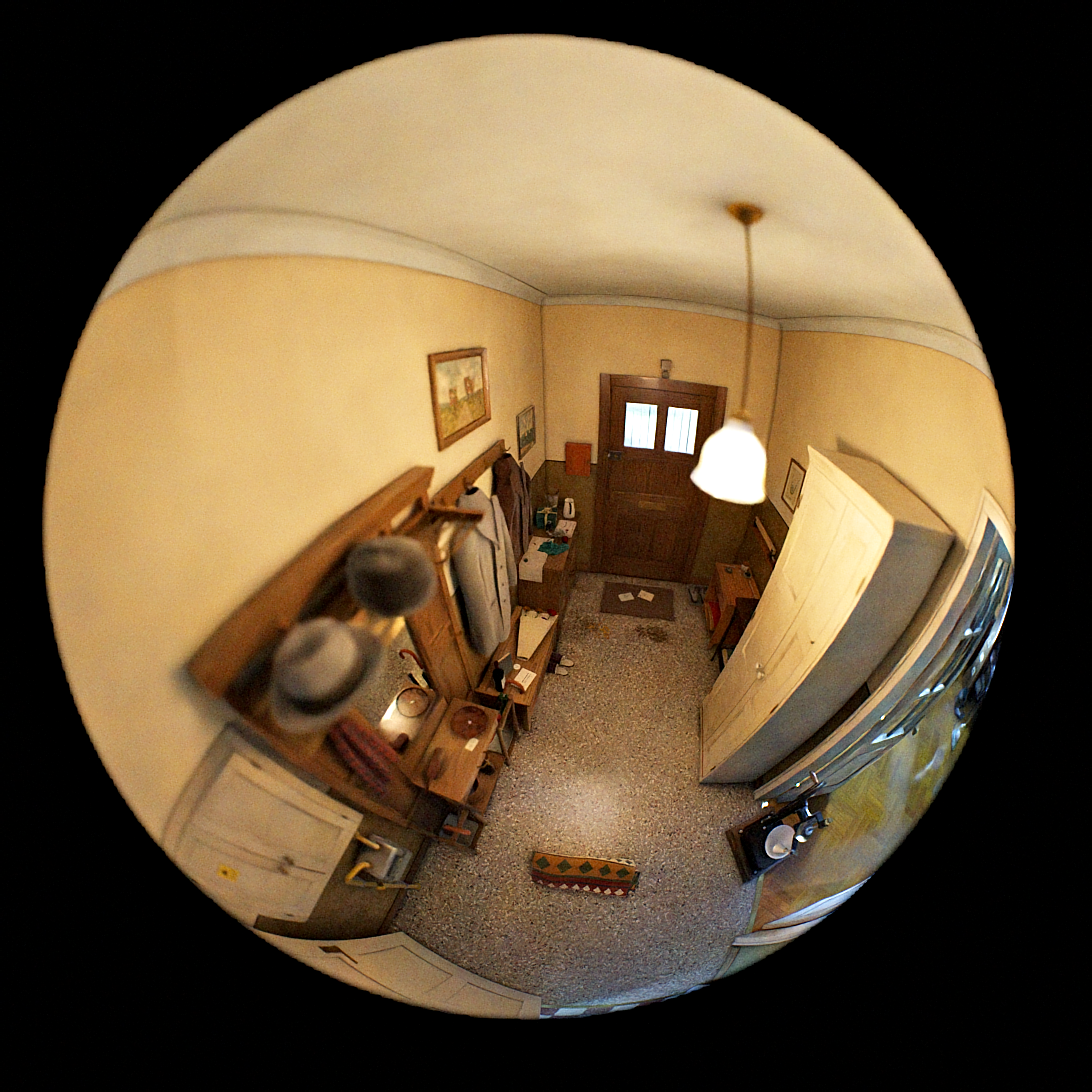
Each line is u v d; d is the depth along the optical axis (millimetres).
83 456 136
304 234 465
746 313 1981
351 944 365
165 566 362
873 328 807
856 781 1115
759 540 2492
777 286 1014
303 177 253
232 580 536
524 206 639
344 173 301
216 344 395
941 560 505
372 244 696
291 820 558
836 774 1013
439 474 1425
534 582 2691
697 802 1546
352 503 931
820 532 1055
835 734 947
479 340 1579
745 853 1046
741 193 362
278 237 406
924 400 570
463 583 1589
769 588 1499
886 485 771
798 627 1115
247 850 338
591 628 3105
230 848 283
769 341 2058
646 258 1112
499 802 1723
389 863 793
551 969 585
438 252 974
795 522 1285
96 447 169
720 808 1455
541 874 1189
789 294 1068
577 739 2136
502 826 1566
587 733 2173
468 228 783
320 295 622
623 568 3696
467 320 1417
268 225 349
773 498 2382
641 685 2499
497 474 1982
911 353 575
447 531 1559
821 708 1019
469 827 1490
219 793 353
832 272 558
